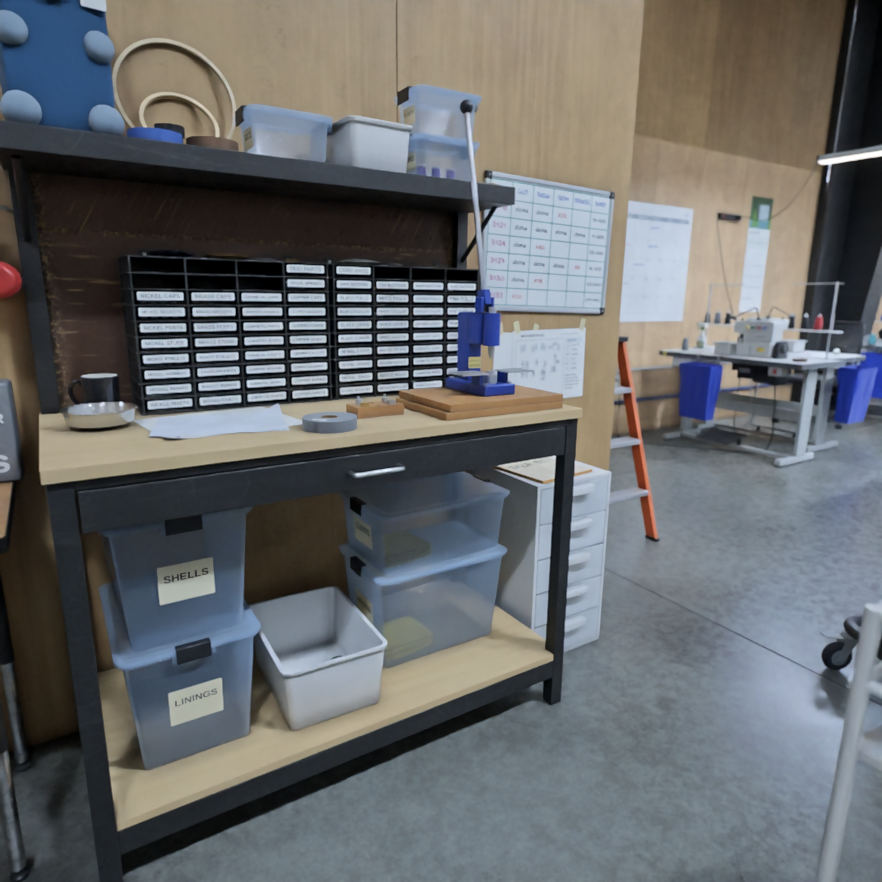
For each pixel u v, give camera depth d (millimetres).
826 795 1550
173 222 1593
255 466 1240
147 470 1125
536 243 2234
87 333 1541
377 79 1819
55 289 1488
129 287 1449
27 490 1556
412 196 1693
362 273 1723
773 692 1951
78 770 1598
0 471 1421
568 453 1700
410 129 1637
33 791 1530
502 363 2269
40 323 1460
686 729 1778
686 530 3295
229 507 1229
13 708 1552
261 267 1726
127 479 1119
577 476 2044
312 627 1850
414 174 1640
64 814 1464
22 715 1652
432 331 1878
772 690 1960
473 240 1959
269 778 1400
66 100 1281
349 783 1565
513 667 1768
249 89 1644
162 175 1438
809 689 1968
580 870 1338
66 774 1584
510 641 1900
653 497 3830
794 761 1662
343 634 1814
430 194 1676
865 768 1641
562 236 2291
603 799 1527
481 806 1501
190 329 1515
